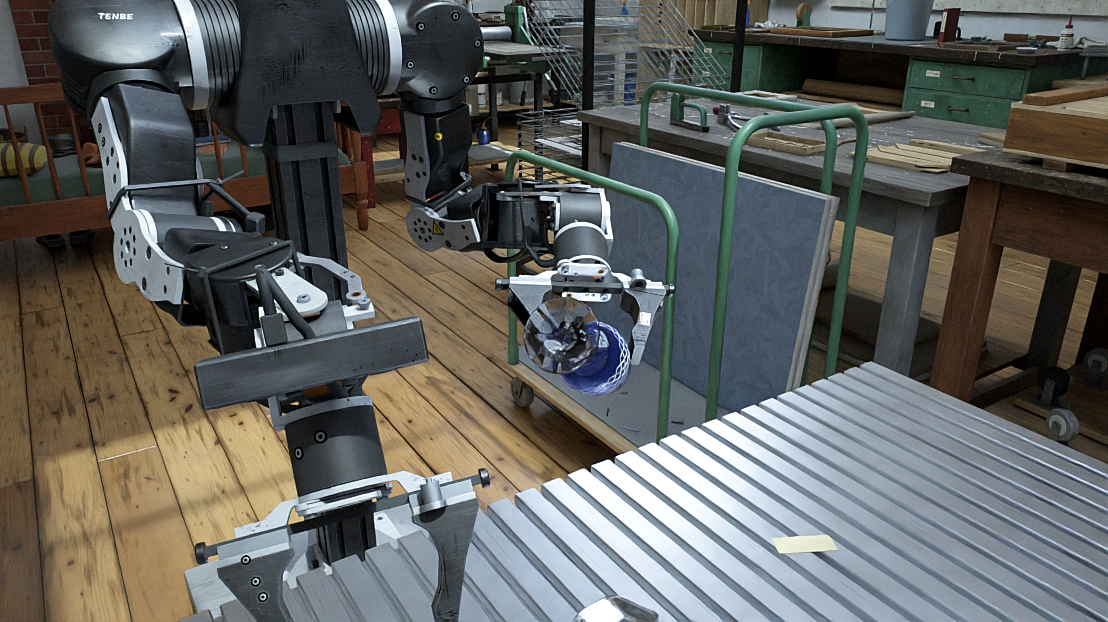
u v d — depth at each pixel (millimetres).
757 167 2243
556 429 2395
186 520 1996
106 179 678
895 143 2194
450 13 852
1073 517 844
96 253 3920
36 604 1730
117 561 1857
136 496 2089
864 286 3495
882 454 961
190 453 2276
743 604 728
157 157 678
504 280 798
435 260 3818
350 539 1019
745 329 2061
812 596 737
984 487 896
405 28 835
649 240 2344
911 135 2408
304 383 449
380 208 4672
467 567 773
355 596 737
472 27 874
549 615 715
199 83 746
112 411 2496
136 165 666
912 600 732
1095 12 4136
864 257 3851
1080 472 920
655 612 700
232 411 2496
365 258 3846
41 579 1813
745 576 761
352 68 809
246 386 440
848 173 1949
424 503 501
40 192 3480
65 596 1752
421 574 769
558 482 903
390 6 833
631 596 737
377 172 4752
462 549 505
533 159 2059
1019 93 3825
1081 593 740
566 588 748
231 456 2263
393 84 857
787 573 765
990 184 1711
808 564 777
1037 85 3834
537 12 7442
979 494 881
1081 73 4015
